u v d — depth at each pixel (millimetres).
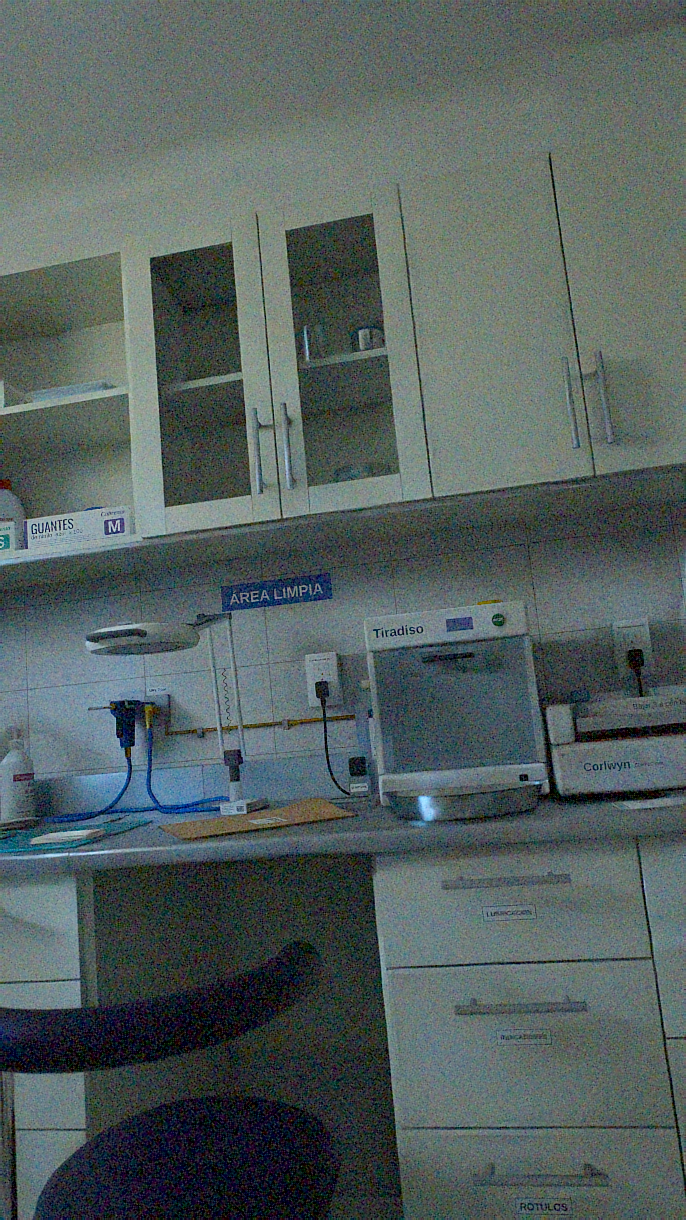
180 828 1372
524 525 1787
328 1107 1704
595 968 1095
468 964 1135
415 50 1799
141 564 1869
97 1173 963
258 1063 1743
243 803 1557
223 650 1880
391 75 1863
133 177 2075
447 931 1137
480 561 1795
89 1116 1209
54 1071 831
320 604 1850
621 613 1724
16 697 1962
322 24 1710
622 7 1737
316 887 1746
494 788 1272
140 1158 984
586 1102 1076
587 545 1756
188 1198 894
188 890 1621
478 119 1933
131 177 2076
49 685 1950
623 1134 1063
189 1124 1060
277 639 1859
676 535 1724
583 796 1333
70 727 1926
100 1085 1218
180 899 1578
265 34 1721
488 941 1125
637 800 1220
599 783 1264
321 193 1986
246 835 1233
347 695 1811
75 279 1835
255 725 1831
